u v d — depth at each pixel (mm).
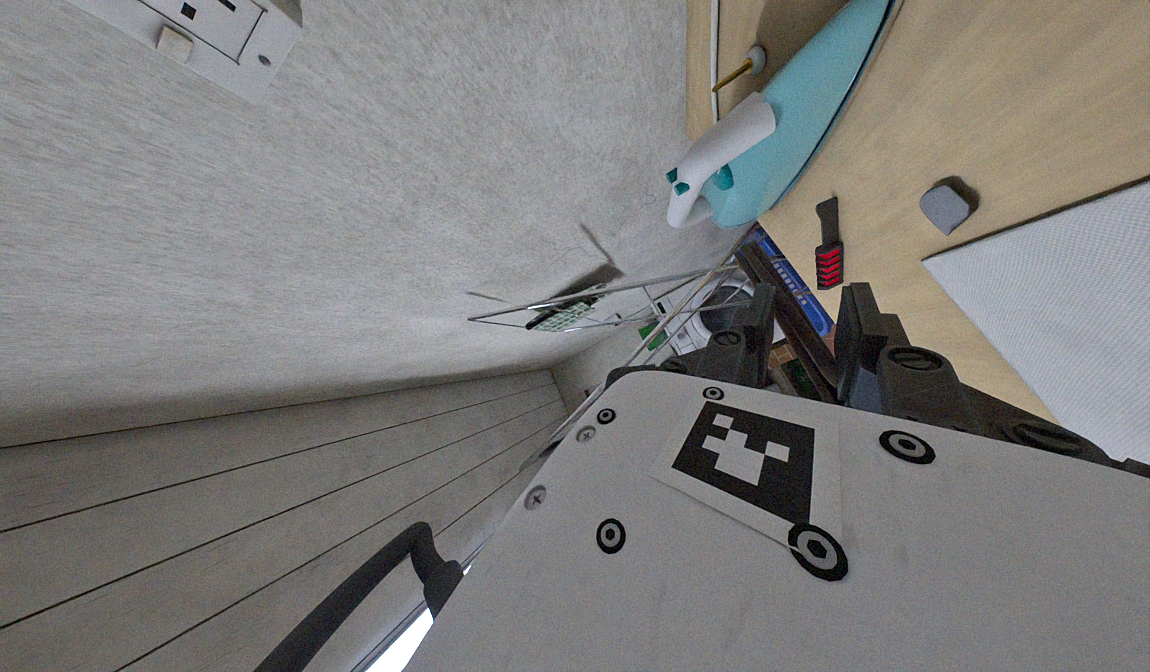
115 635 441
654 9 280
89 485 489
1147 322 103
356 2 192
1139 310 104
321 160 279
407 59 236
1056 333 134
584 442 59
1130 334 109
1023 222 130
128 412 508
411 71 246
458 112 298
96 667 415
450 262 547
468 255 553
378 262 456
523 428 1850
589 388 2598
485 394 1699
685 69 363
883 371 57
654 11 281
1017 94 110
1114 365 118
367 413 1038
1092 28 86
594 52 298
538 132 366
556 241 649
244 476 678
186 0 143
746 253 139
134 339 366
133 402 488
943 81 131
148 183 228
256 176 264
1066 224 113
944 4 116
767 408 51
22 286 249
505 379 1961
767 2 196
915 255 197
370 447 986
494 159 376
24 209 204
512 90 301
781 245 379
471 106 299
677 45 327
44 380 356
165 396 516
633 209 660
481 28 239
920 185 169
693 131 437
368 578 50
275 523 683
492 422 1625
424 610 848
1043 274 129
